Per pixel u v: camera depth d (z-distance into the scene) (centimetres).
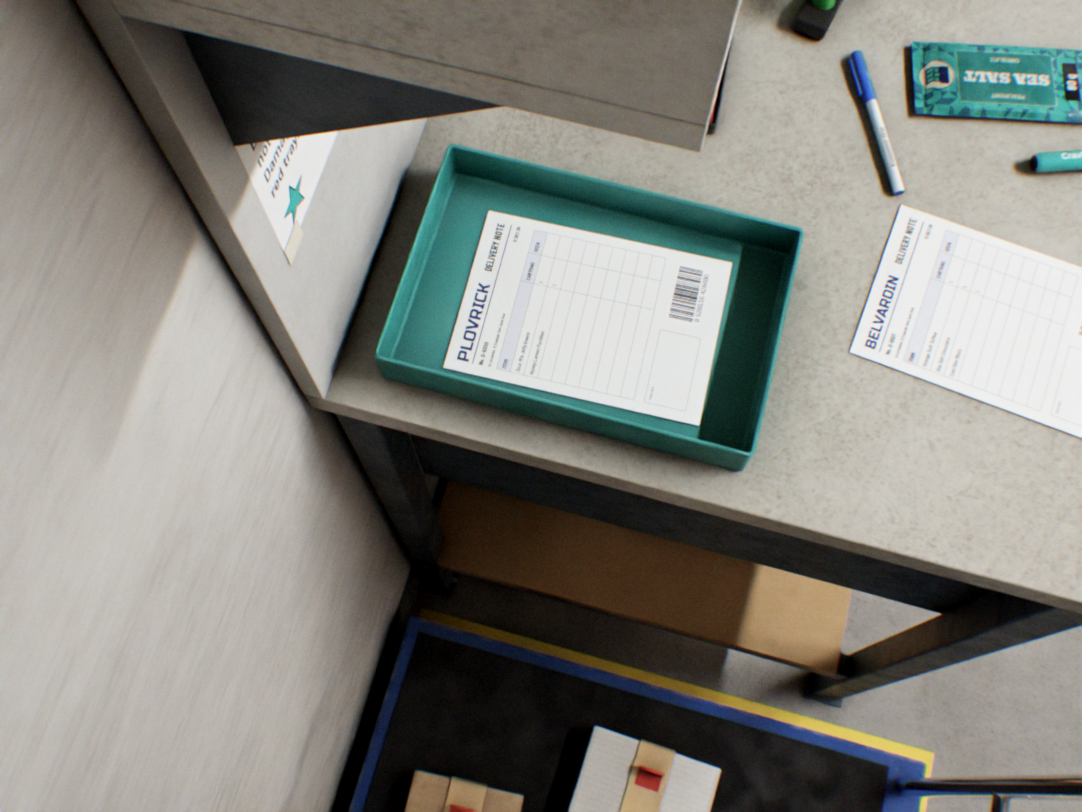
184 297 62.4
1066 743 164.8
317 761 133.3
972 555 83.4
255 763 104.7
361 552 126.9
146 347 59.3
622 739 144.5
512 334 88.9
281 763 115.2
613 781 142.7
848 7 100.3
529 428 86.8
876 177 94.3
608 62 38.5
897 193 93.2
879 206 93.4
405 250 92.1
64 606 57.8
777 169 94.6
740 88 97.4
